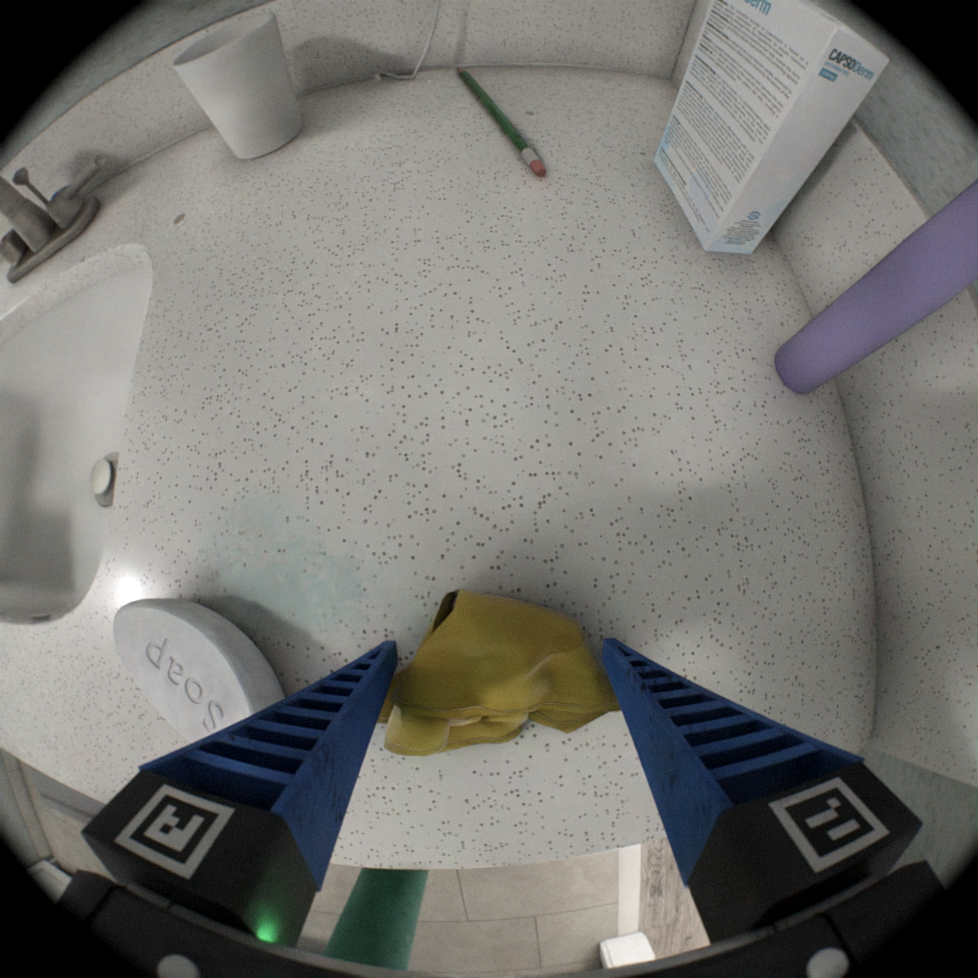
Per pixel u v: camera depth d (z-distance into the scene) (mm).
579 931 805
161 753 144
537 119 217
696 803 62
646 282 190
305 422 175
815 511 170
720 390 180
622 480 172
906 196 98
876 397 156
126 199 214
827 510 170
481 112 218
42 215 177
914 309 94
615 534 168
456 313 185
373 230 195
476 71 233
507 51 222
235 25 128
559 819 145
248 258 193
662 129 220
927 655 122
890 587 153
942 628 115
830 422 179
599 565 165
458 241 194
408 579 164
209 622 141
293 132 211
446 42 209
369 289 188
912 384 130
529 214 198
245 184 207
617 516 169
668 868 850
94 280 228
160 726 147
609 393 179
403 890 460
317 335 183
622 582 164
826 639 159
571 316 185
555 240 194
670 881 839
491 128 214
